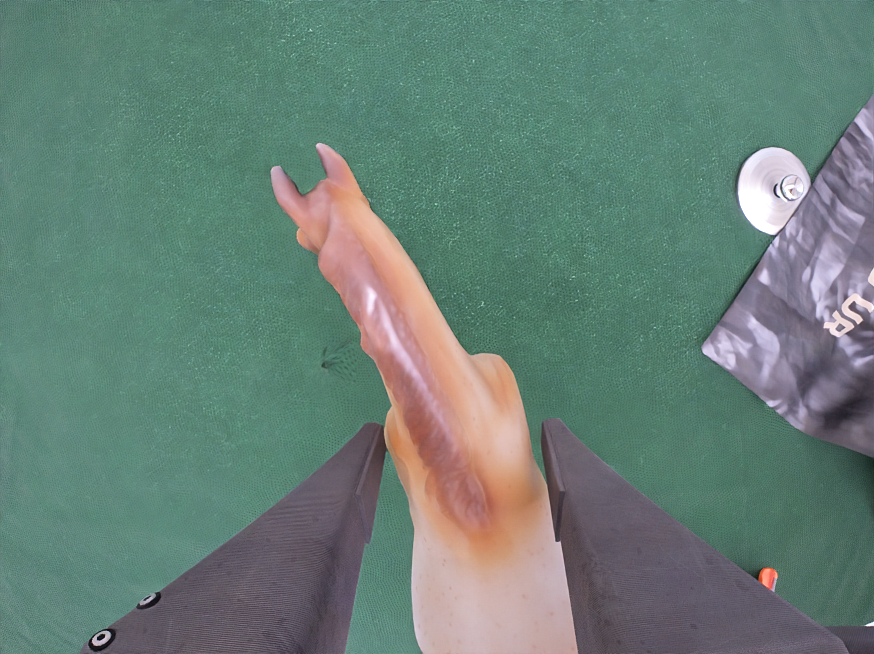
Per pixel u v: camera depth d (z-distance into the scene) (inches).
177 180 13.67
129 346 14.14
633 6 13.44
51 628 15.13
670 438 14.86
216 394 14.36
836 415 14.25
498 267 14.17
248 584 3.22
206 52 13.29
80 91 13.28
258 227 13.88
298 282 14.07
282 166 13.71
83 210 13.67
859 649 3.00
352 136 13.68
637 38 13.55
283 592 3.15
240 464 14.61
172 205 13.74
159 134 13.51
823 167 13.88
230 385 14.34
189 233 13.83
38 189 13.55
